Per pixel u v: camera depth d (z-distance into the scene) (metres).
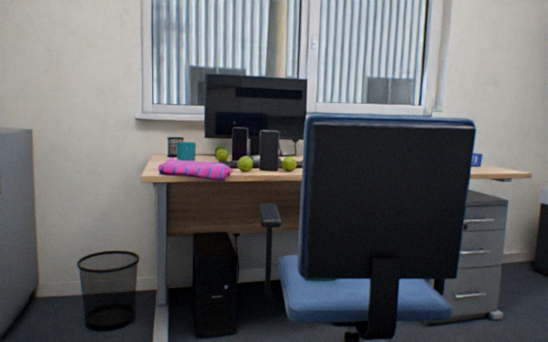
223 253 1.819
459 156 1.022
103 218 2.179
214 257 1.771
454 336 1.891
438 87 2.688
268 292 1.298
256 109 2.117
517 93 2.764
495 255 2.014
